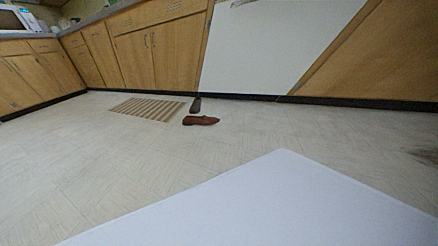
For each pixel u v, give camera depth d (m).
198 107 0.912
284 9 0.542
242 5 0.592
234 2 0.568
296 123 0.667
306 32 0.556
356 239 0.289
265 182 0.427
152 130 0.808
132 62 1.178
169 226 0.360
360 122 0.607
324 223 0.319
